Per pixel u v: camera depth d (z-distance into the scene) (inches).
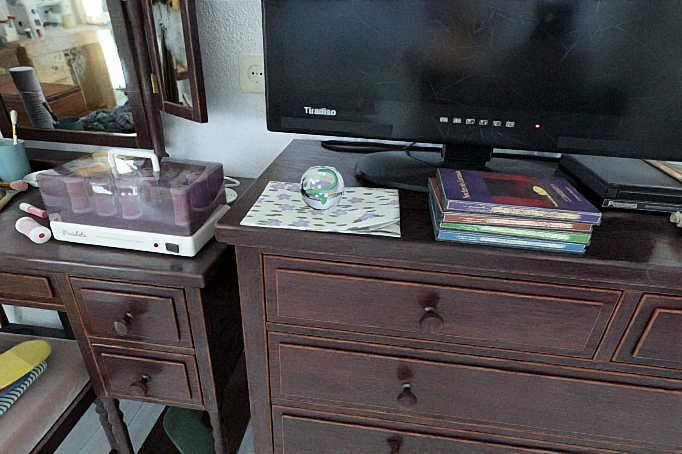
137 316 27.24
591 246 20.80
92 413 48.38
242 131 38.66
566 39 23.58
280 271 22.64
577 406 24.65
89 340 29.42
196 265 25.31
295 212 22.78
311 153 33.45
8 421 27.25
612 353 22.84
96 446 44.72
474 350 23.94
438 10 23.68
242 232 21.14
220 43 35.20
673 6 22.24
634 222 23.78
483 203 19.57
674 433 24.72
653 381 23.36
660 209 25.01
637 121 25.18
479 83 25.23
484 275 21.49
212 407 31.18
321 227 21.25
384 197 24.35
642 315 21.41
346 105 26.87
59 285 27.16
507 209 19.45
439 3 23.51
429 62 25.02
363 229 20.83
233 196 35.01
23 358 28.58
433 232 21.42
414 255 20.54
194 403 31.18
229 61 35.81
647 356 22.31
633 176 26.14
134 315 27.18
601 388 23.76
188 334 27.78
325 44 25.26
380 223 21.09
